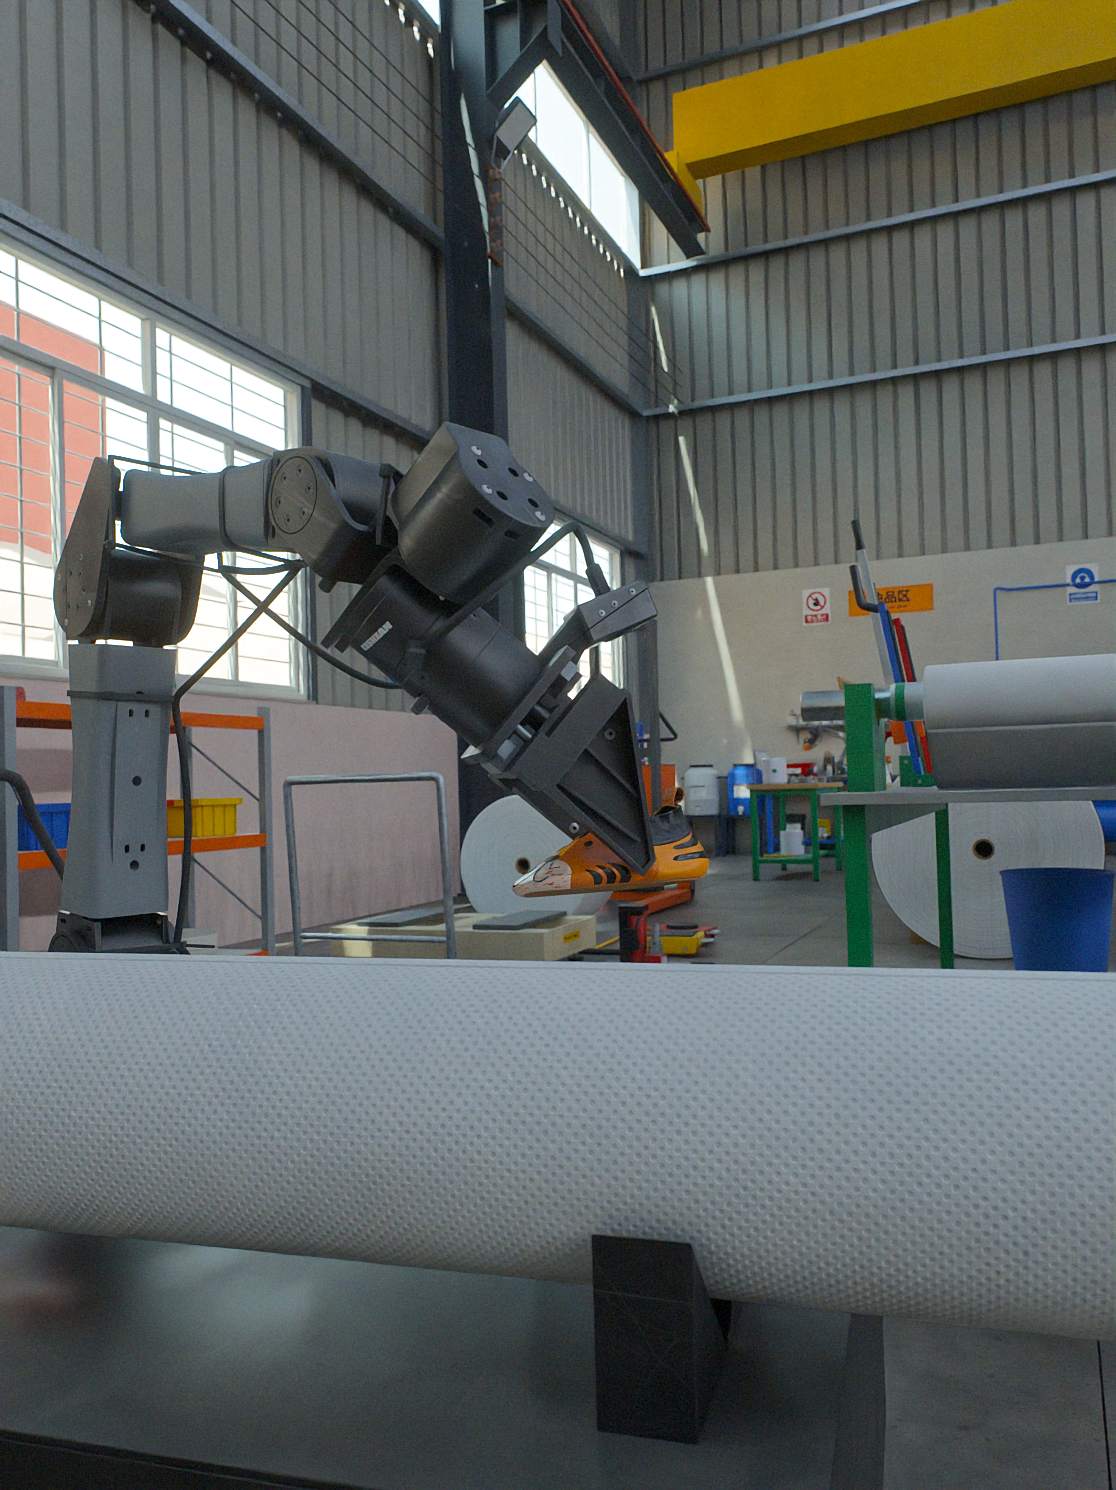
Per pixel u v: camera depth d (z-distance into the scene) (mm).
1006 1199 416
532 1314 552
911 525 12746
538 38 9007
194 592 843
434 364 9394
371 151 8618
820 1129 438
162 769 844
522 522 569
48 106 5797
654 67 13994
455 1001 513
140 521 767
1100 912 3212
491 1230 480
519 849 6533
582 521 11824
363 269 8452
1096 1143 411
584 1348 517
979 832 5303
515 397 10828
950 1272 427
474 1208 478
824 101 12223
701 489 13684
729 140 12617
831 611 12902
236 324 7086
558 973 522
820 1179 435
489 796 9168
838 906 7607
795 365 13272
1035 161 12314
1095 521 12032
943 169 12676
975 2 12576
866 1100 437
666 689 13637
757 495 13421
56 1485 458
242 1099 510
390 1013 515
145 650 821
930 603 12486
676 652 13596
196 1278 604
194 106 6809
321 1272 607
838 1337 521
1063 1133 415
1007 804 5258
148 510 760
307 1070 506
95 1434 460
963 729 2151
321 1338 534
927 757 3026
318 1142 496
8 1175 548
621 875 615
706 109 12724
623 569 12984
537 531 580
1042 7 11409
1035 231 12302
